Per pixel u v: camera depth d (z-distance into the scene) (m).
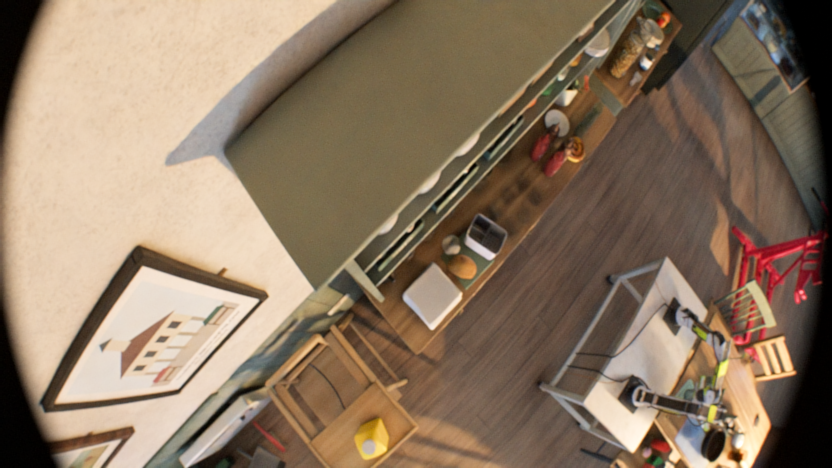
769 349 1.609
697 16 1.841
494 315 2.412
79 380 0.480
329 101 0.527
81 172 0.306
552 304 2.426
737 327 2.339
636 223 2.556
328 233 0.484
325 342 1.649
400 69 0.539
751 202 2.612
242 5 0.365
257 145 0.512
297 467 2.161
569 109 1.757
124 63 0.281
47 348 0.371
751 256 2.486
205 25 0.342
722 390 1.517
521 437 2.220
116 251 0.438
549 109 1.754
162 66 0.330
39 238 0.282
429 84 0.534
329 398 1.765
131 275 0.472
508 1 0.576
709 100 2.857
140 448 1.038
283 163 0.505
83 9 0.198
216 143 0.497
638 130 2.739
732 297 2.404
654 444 1.718
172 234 0.540
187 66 0.361
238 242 0.745
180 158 0.451
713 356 1.598
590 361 2.331
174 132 0.411
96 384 0.544
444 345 2.369
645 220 2.562
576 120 1.744
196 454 1.512
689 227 2.550
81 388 0.498
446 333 2.387
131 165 0.377
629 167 2.660
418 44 0.550
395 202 0.493
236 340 1.145
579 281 2.460
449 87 0.533
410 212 0.905
